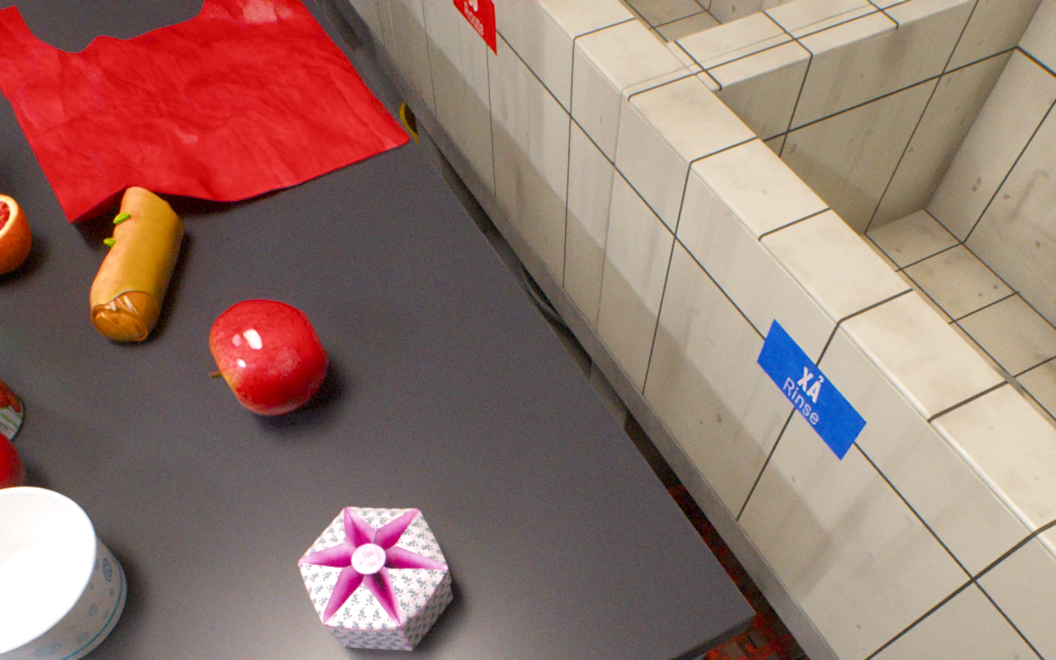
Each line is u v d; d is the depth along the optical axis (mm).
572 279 877
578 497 498
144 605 466
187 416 528
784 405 608
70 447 517
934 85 746
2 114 673
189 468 509
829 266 531
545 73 721
